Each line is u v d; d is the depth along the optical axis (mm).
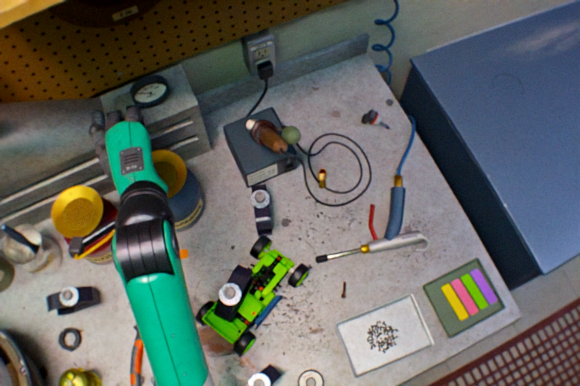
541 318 1837
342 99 1138
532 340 1804
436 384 1754
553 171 1037
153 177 697
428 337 940
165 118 894
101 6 657
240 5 888
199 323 929
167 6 814
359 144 1096
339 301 974
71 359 928
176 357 630
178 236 1021
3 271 942
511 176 1033
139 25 823
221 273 994
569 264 1914
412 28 1255
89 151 876
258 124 917
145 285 598
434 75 1123
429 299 965
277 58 1134
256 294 940
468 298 961
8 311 960
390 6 1133
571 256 968
